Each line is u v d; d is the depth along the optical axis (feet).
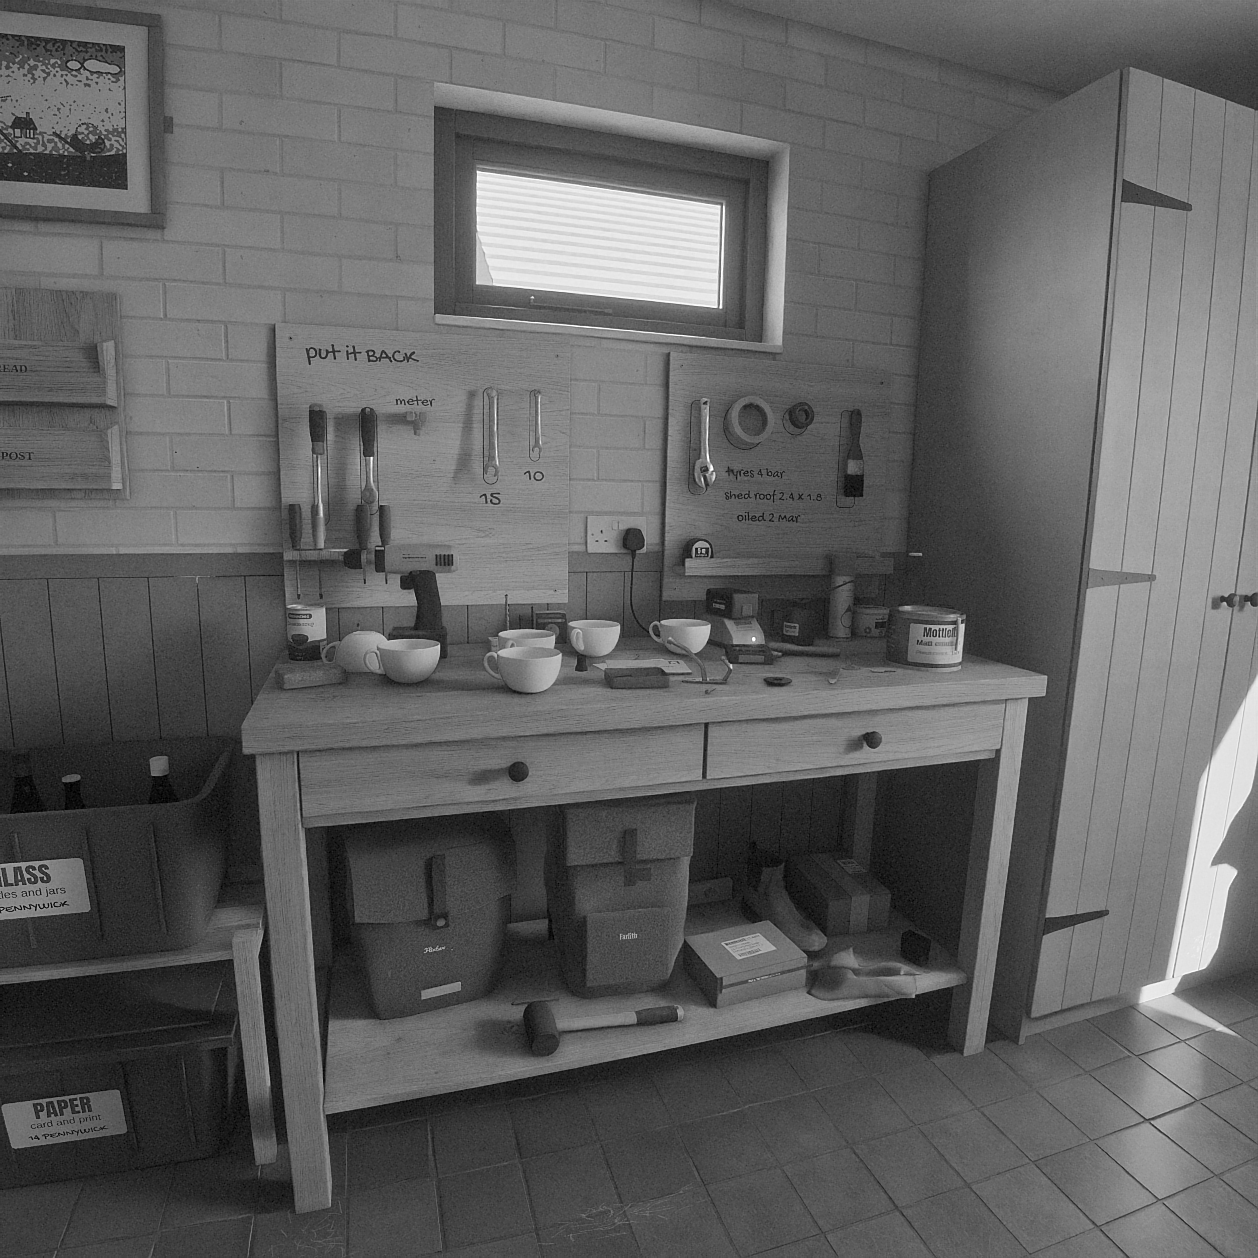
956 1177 4.633
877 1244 4.186
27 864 3.933
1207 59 6.052
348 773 3.980
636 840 5.027
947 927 6.595
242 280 5.067
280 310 5.169
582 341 5.830
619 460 6.066
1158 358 5.089
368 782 4.019
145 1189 4.370
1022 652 5.749
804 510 6.584
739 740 4.658
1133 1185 4.532
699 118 5.823
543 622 5.882
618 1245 4.173
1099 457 5.064
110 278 4.827
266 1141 4.588
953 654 5.262
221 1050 4.544
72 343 4.643
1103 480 5.098
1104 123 4.857
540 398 5.758
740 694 4.535
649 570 6.281
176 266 4.933
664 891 5.230
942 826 6.638
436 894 4.898
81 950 4.150
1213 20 5.530
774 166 6.318
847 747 4.910
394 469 5.523
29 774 4.628
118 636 5.173
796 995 5.420
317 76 4.997
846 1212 4.396
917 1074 5.538
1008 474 5.820
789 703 4.604
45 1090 4.213
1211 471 5.410
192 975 4.940
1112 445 5.076
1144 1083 5.401
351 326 5.323
